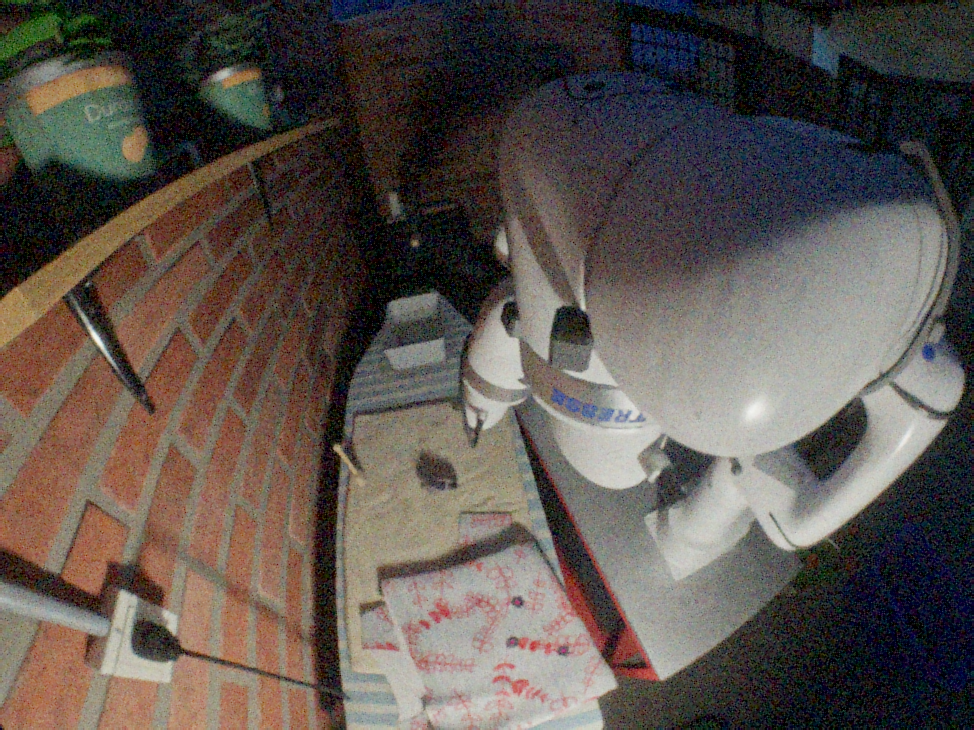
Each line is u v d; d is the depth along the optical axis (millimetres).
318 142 1002
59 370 149
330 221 1095
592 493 573
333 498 734
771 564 391
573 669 316
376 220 1650
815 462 1213
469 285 1424
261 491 470
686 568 433
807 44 1484
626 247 54
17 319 60
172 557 234
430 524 523
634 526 513
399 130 1750
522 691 304
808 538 203
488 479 574
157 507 242
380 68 1480
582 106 66
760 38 1404
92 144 96
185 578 240
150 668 121
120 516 185
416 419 687
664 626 375
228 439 423
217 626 249
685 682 718
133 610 137
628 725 647
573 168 67
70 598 97
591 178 63
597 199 61
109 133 103
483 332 318
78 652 81
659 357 52
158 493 251
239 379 489
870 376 52
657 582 432
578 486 587
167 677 130
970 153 1316
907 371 110
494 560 448
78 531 129
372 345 882
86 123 86
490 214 2189
